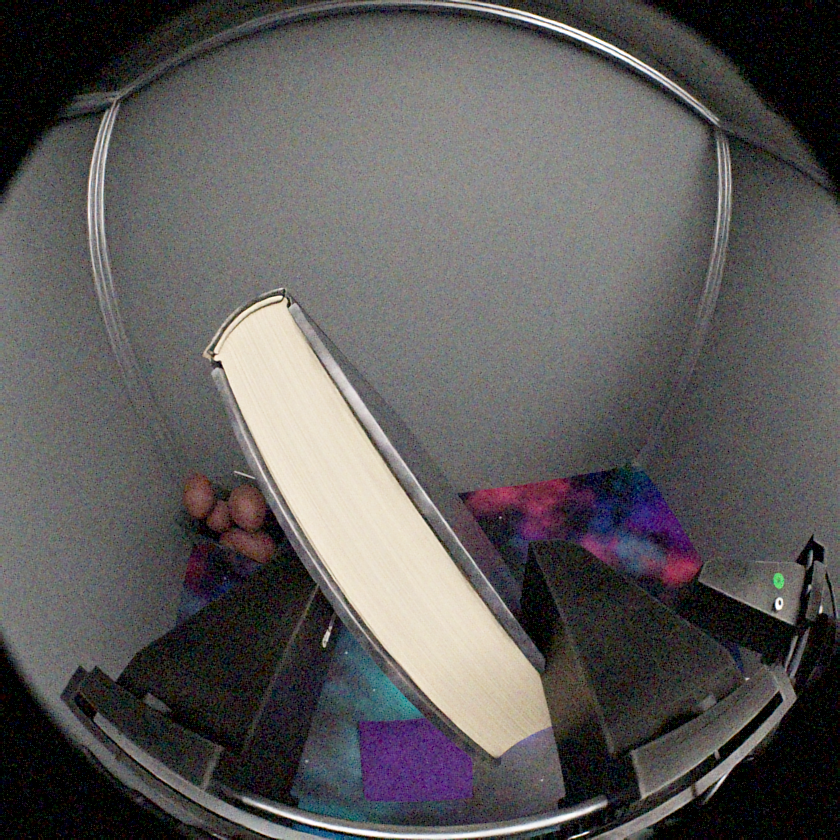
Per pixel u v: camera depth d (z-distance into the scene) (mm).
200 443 552
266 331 93
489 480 728
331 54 215
